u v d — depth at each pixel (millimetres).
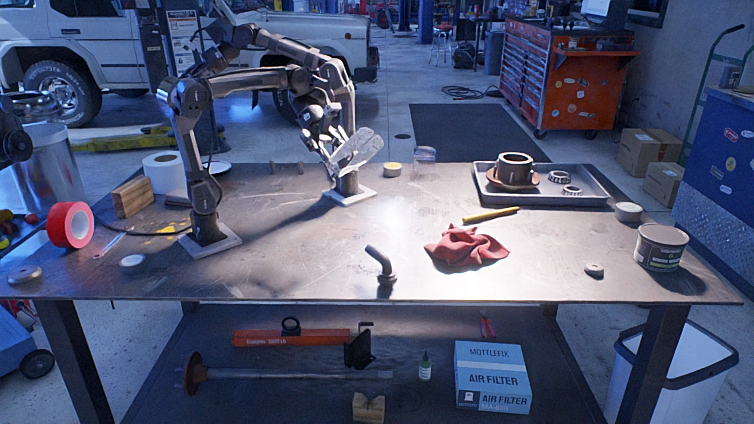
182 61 4202
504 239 1361
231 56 1460
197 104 1154
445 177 1780
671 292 1131
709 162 2769
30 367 1998
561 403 1648
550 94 4610
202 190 1245
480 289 1146
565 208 1539
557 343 1917
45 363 2043
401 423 1578
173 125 1174
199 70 1425
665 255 1184
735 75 2639
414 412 1617
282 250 1313
